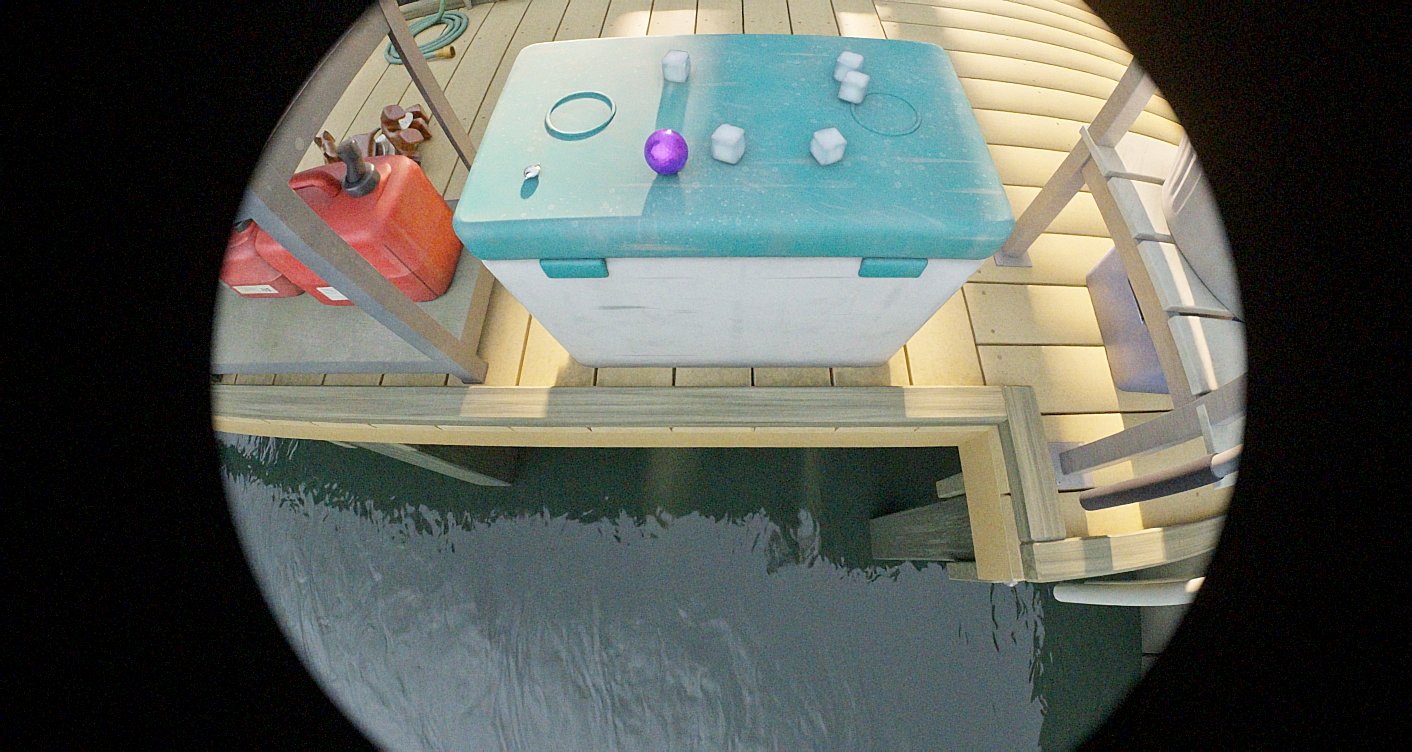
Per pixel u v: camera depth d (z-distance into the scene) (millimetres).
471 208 426
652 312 573
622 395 700
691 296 534
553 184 436
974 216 419
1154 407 732
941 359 771
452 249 721
